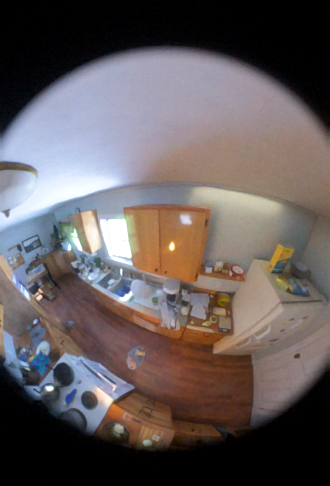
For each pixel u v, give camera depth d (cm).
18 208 28.3
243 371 68.7
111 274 182.5
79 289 225.8
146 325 119.2
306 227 50.9
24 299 48.0
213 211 91.3
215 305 119.2
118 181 69.3
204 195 87.2
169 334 130.8
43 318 65.8
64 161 16.7
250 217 79.3
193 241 78.6
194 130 14.4
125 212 87.1
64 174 25.4
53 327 76.1
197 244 78.6
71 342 88.0
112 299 128.1
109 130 12.0
